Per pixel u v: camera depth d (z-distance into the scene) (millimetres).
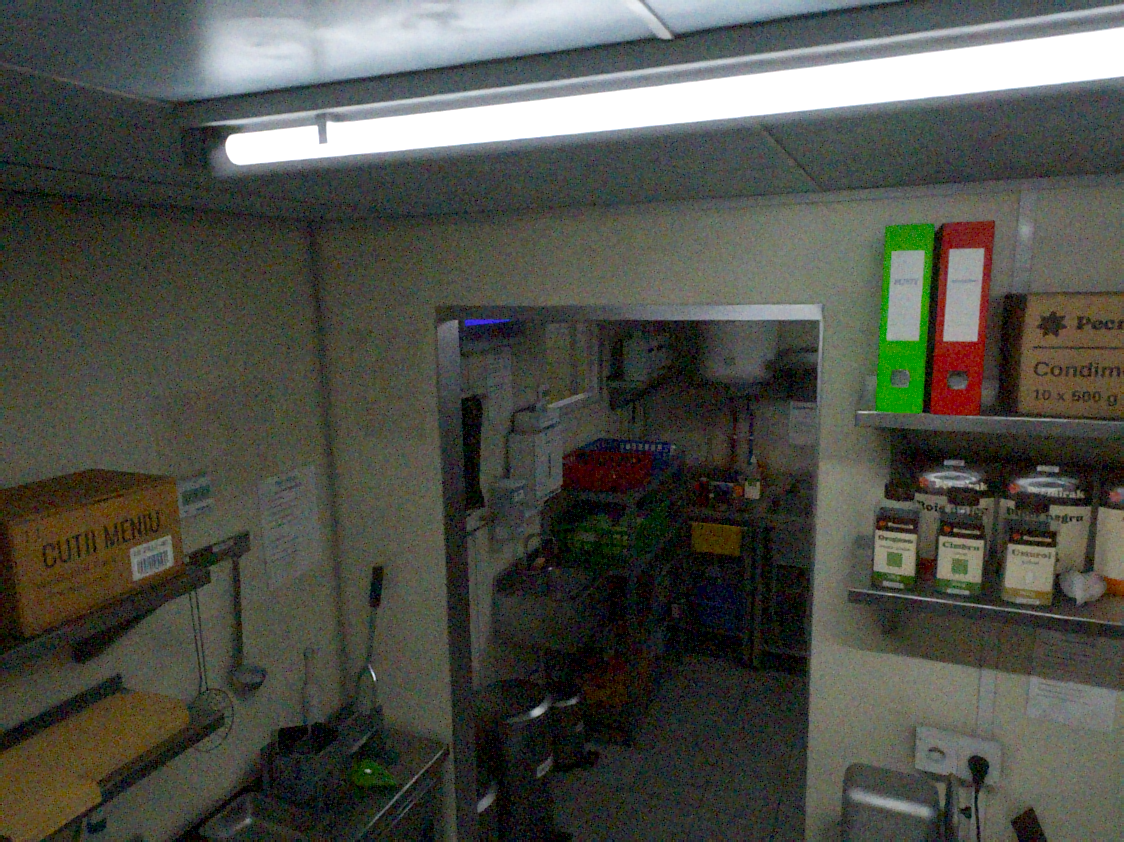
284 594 2137
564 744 3497
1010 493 1525
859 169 1327
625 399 4399
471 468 2742
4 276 1439
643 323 4932
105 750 1411
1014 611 1405
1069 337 1284
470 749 2348
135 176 1275
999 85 530
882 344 1371
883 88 550
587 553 3752
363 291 2128
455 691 2246
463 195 1595
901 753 1776
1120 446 1515
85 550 1325
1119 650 1573
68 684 1593
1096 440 1528
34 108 799
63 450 1555
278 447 2085
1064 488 1486
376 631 2313
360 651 2351
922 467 1582
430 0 509
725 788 3387
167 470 1774
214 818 1876
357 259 2118
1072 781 1649
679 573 4416
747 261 1723
